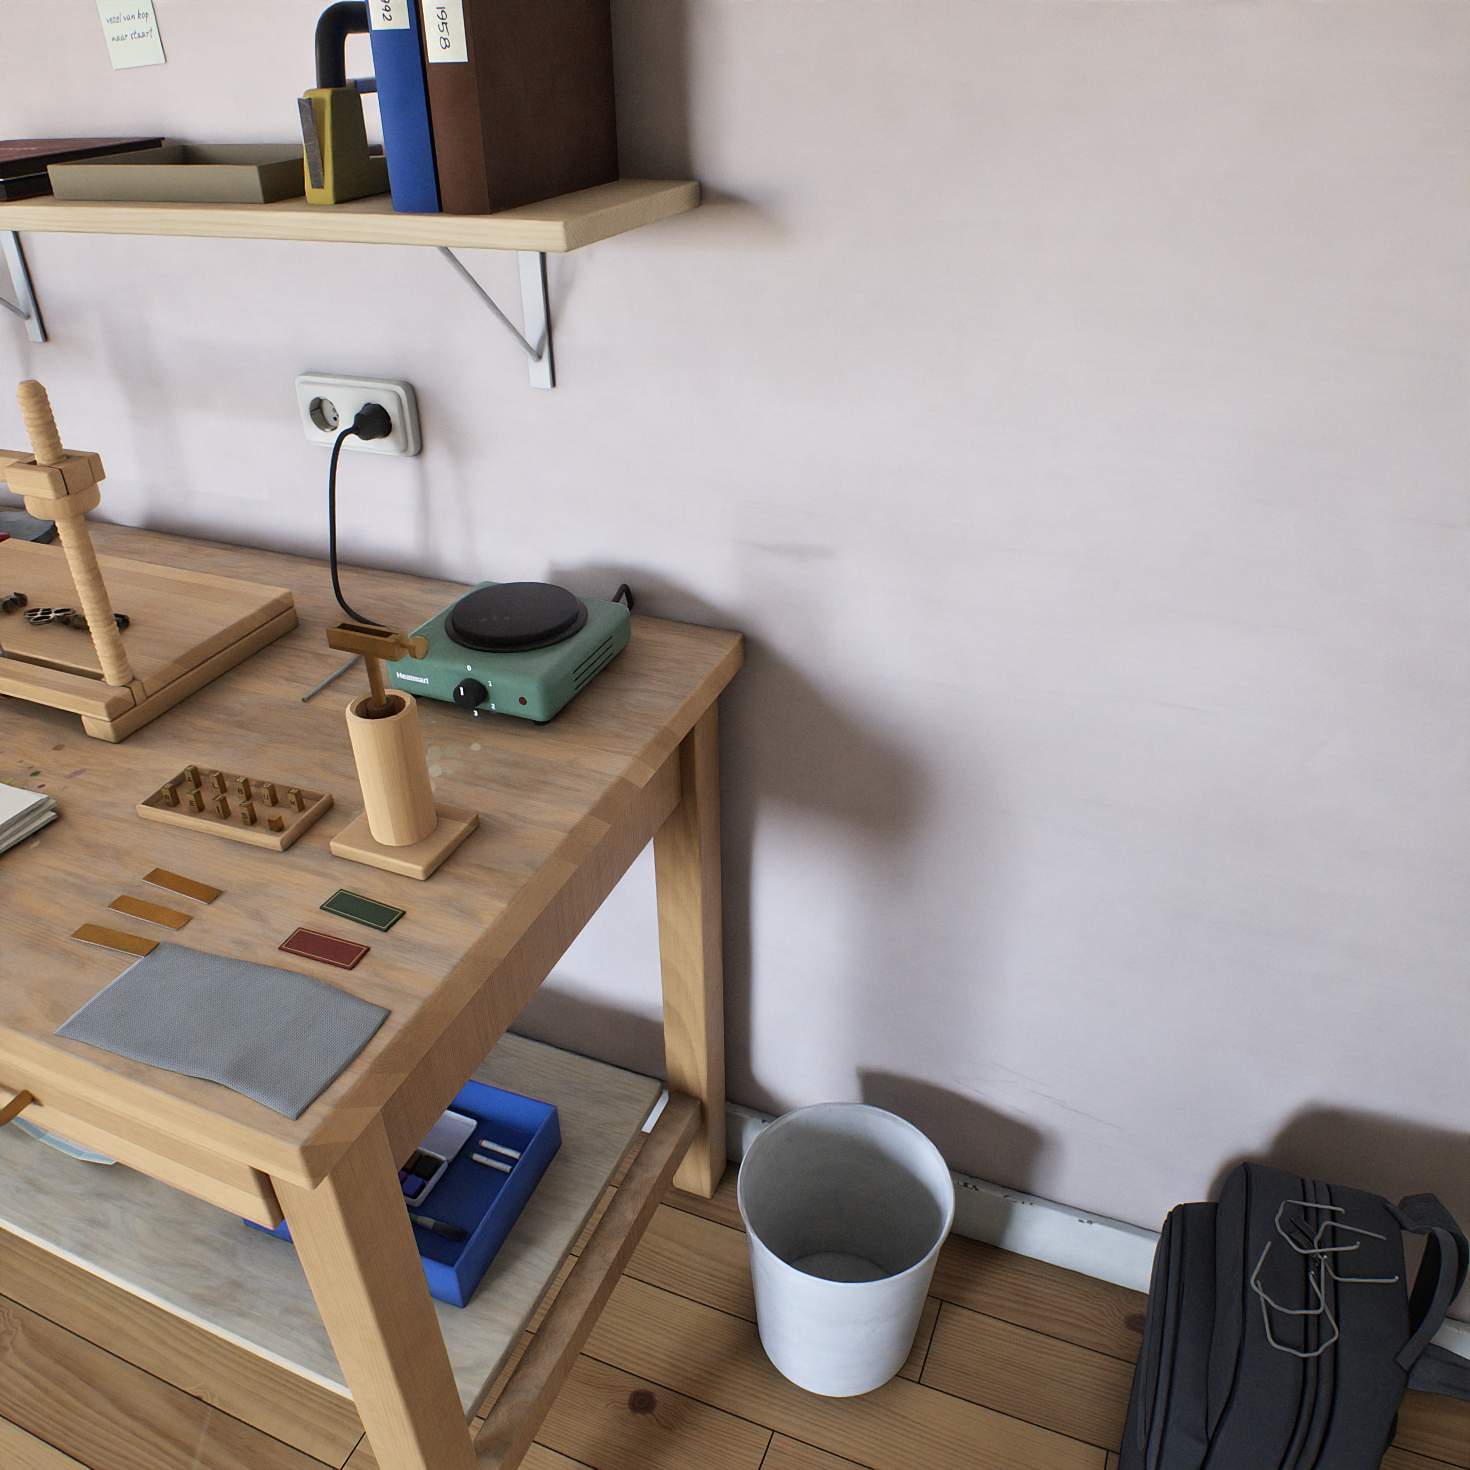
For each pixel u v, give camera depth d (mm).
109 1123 822
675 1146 1463
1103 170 895
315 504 1384
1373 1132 1252
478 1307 1254
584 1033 1699
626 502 1216
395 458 1303
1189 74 840
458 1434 1001
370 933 841
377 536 1371
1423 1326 989
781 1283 1282
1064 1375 1409
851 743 1260
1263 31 809
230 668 1179
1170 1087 1330
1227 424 954
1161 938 1233
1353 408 910
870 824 1306
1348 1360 987
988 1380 1407
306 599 1321
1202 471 980
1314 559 980
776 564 1185
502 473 1258
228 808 956
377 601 1314
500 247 852
